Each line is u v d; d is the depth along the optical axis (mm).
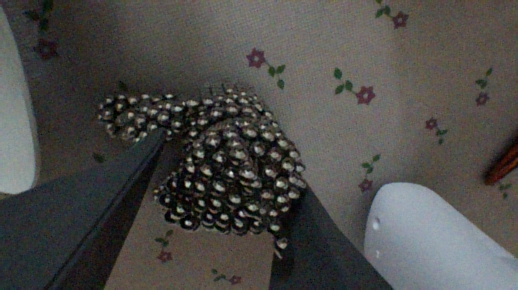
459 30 153
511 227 214
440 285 123
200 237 176
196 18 133
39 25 125
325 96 157
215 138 90
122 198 69
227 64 142
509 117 179
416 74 160
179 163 147
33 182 107
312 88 154
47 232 53
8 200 56
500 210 208
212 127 96
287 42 143
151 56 136
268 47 143
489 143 184
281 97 153
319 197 178
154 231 169
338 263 78
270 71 147
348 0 140
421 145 178
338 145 169
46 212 57
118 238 84
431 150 180
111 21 129
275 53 144
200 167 90
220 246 181
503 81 168
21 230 52
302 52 146
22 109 102
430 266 128
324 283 79
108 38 131
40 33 126
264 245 187
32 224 53
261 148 89
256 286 199
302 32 143
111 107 128
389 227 153
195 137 109
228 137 90
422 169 183
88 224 58
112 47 132
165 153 152
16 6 121
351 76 155
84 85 135
